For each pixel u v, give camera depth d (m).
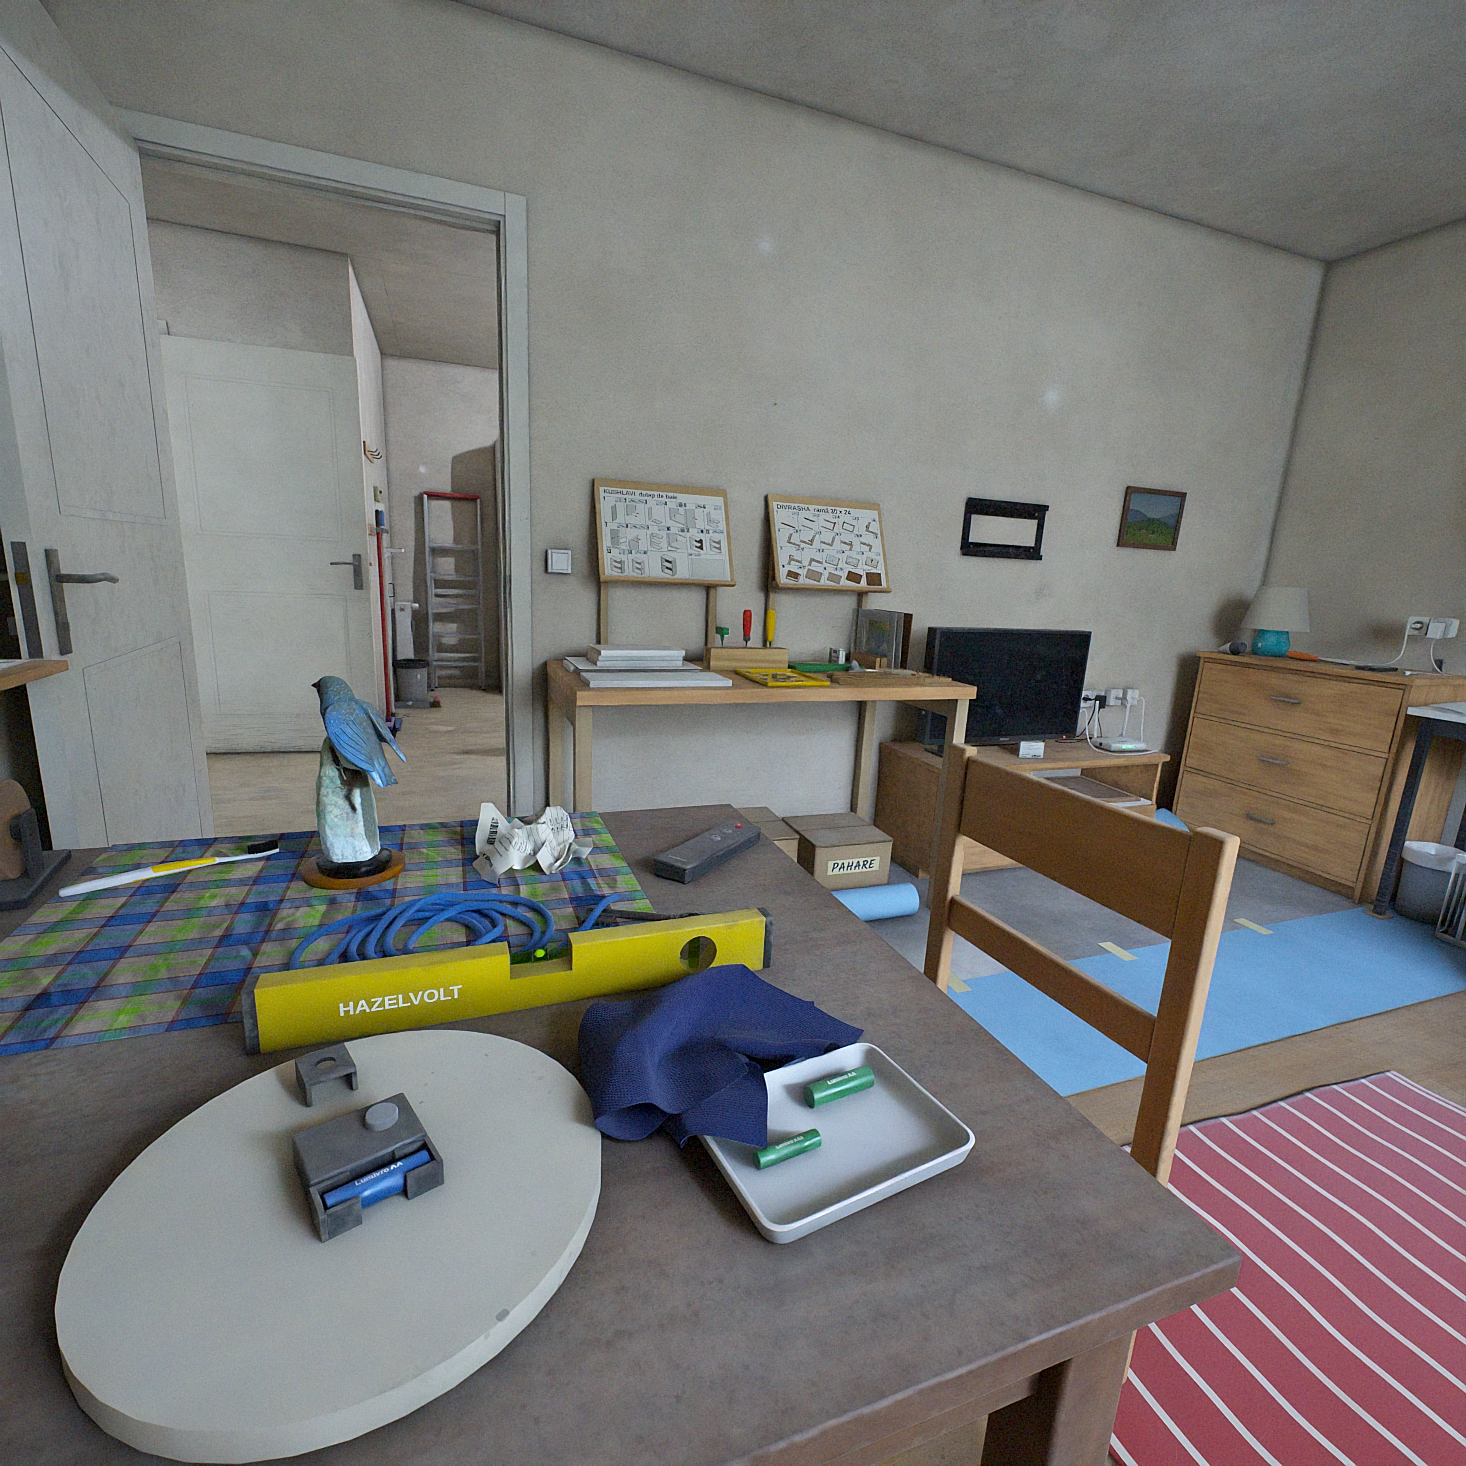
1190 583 3.425
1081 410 3.000
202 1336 0.313
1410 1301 1.193
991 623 3.077
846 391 2.631
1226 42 2.001
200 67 1.847
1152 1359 1.083
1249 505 3.447
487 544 6.169
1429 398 2.968
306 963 0.632
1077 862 0.832
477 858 0.869
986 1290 0.373
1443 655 2.954
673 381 2.415
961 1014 0.609
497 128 2.093
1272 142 2.431
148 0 1.788
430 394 5.783
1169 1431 0.989
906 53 2.105
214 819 3.040
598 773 2.620
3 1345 0.325
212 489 3.704
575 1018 0.577
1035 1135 0.480
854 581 2.657
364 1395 0.295
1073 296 2.870
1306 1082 1.726
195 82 1.850
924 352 2.703
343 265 3.751
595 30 2.077
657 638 2.587
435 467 5.907
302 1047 0.528
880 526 2.736
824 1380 0.328
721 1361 0.333
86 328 1.486
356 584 3.969
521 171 2.137
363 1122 0.412
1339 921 2.615
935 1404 0.333
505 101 2.086
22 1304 0.342
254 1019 0.512
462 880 0.808
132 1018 0.548
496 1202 0.386
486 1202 0.385
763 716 2.800
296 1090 0.458
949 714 2.406
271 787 3.478
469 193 2.095
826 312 2.542
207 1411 0.287
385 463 5.703
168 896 0.738
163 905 0.720
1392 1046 1.883
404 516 5.906
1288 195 2.748
